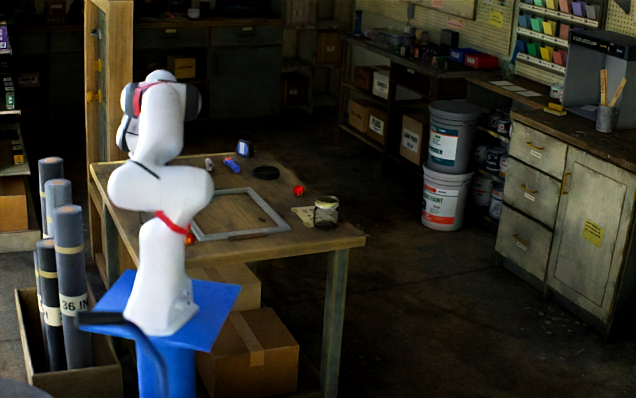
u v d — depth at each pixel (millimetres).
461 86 5029
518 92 4420
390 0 6321
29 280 3725
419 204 5109
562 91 4253
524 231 3966
